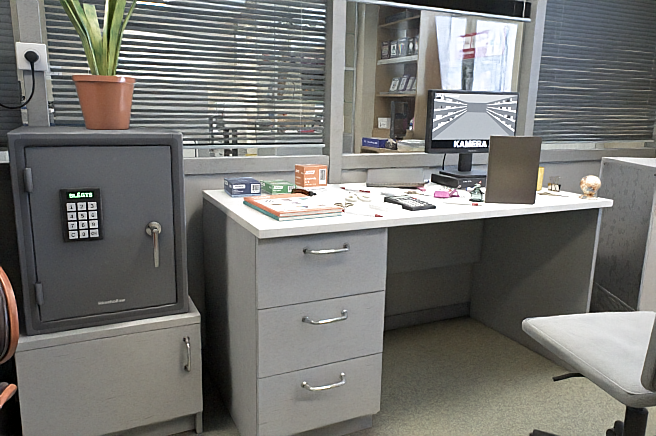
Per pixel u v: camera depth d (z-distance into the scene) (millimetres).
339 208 1566
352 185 2200
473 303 2689
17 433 1697
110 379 1529
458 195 1958
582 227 2073
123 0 1530
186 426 1715
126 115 1601
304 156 2168
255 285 1441
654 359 1105
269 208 1540
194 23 1904
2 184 1731
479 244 2594
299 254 1460
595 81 2845
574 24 2693
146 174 1493
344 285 1545
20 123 1725
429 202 1833
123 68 1836
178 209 1548
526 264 2348
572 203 1875
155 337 1563
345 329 1577
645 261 2111
